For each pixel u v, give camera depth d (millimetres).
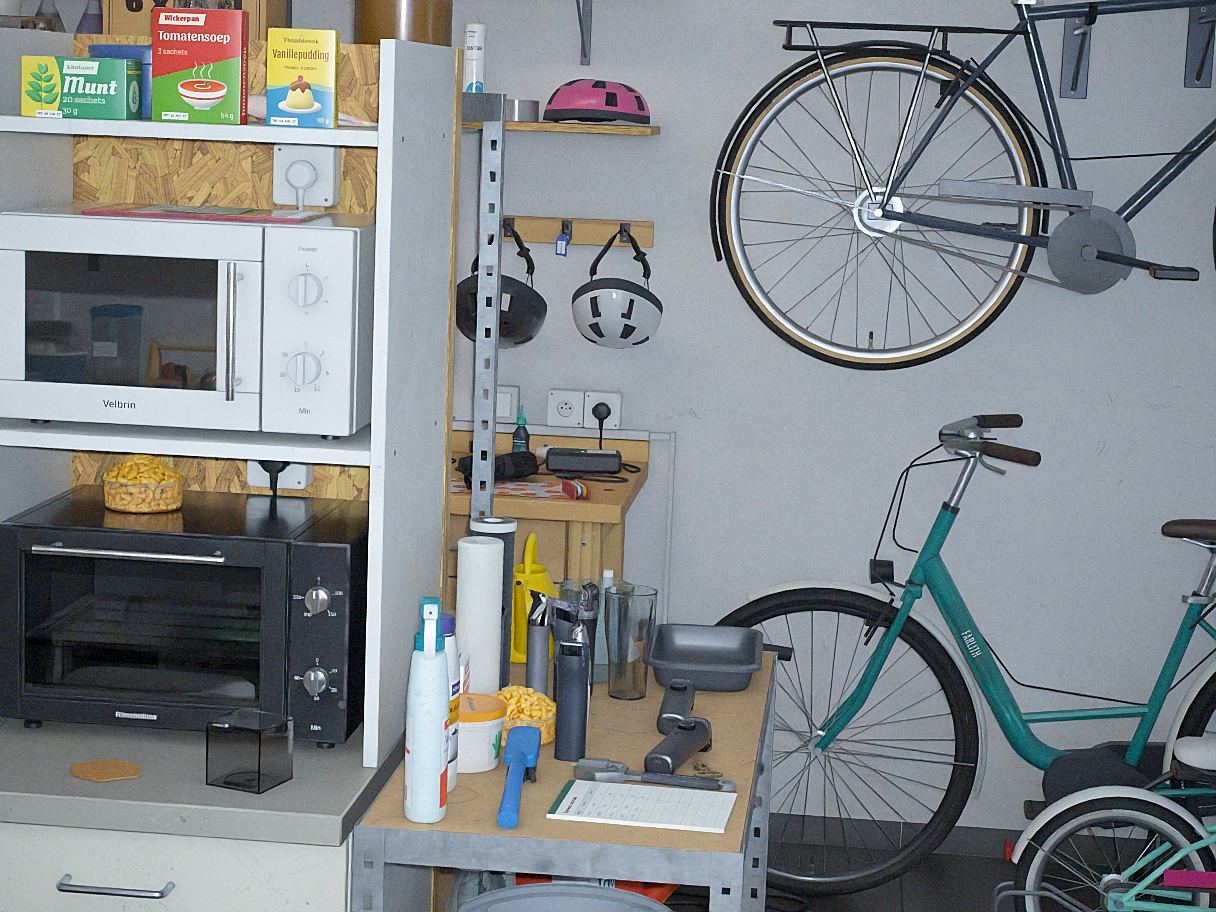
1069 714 5100
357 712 3041
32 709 3016
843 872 5214
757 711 3284
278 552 2949
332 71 2892
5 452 3095
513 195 5446
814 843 5591
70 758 2929
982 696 5495
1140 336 5333
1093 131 5279
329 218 3073
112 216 2930
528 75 5401
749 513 5493
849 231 5372
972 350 5380
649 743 3100
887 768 5545
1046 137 5292
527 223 5432
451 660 2825
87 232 2899
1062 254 4972
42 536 2981
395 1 3524
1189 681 5436
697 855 2669
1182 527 5005
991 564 5447
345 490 3324
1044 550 5429
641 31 5358
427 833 2701
